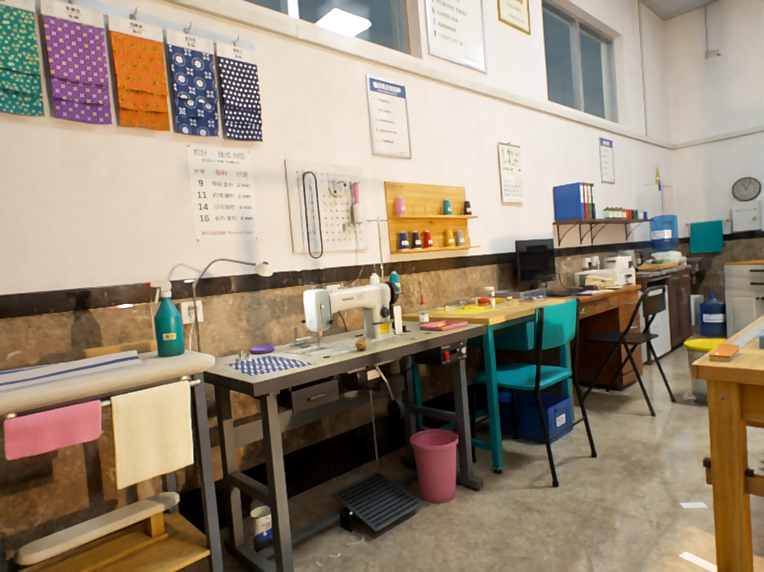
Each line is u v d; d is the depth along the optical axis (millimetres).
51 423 1144
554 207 4204
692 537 1775
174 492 1663
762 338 1190
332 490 2392
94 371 1359
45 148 1733
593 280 3916
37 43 1725
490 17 3637
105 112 1837
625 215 4749
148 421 1291
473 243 3428
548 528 1909
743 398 1080
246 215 2253
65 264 1766
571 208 4093
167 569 1401
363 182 2725
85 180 1815
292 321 2386
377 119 2821
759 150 5733
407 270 2927
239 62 2212
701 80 6084
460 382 2268
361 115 2748
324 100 2575
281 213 2381
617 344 3133
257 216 2293
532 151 4002
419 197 3038
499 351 3408
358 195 2633
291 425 2066
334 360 1713
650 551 1715
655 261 4680
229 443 1861
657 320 4271
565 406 2836
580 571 1641
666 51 6331
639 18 5694
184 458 1354
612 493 2135
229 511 1877
